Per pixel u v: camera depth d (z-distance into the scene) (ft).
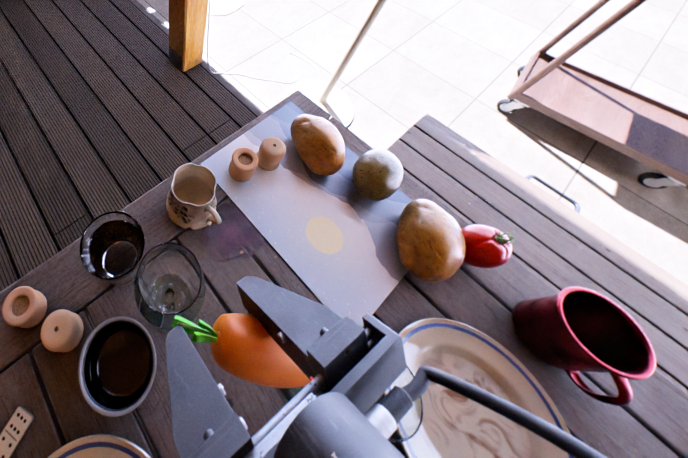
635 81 5.684
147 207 1.814
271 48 6.205
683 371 2.136
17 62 5.974
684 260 3.906
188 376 0.659
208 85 5.629
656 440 1.254
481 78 5.728
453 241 1.467
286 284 1.582
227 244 1.692
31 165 4.686
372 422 0.528
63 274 1.607
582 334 1.419
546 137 4.975
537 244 2.624
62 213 4.257
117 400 1.301
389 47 6.222
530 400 1.284
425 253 1.484
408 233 1.568
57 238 4.066
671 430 1.269
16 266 3.868
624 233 4.099
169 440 1.254
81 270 1.618
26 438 1.257
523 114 5.244
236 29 6.551
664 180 4.286
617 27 6.588
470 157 3.110
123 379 1.352
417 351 1.381
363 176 1.743
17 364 1.395
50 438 1.257
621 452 1.235
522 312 1.449
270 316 0.724
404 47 6.222
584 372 1.383
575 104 4.848
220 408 0.591
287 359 0.748
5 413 1.300
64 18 6.772
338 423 0.486
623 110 4.779
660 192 4.432
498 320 1.493
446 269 1.443
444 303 1.534
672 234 4.092
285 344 0.701
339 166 1.796
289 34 6.456
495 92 5.529
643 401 1.321
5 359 1.404
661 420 1.286
